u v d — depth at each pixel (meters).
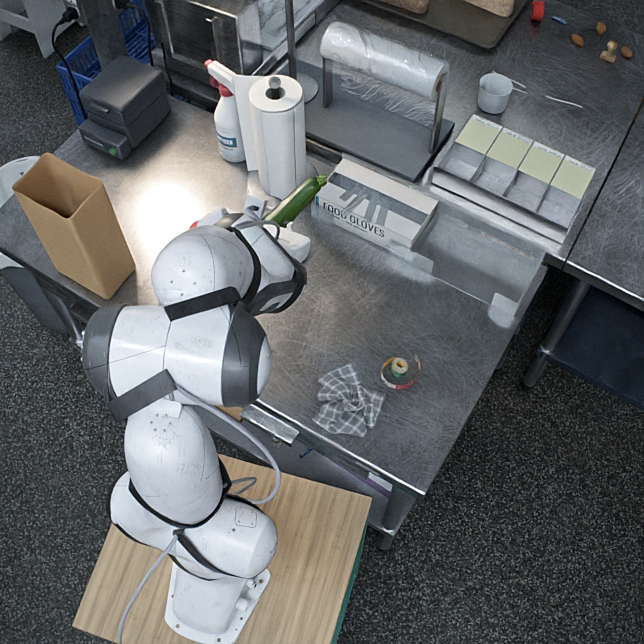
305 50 1.955
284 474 1.426
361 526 1.373
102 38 1.810
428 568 2.144
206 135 1.806
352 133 1.770
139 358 0.791
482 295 1.569
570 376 2.437
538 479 2.268
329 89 1.777
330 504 1.395
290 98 1.458
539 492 2.247
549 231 1.618
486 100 1.795
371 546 2.181
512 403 2.396
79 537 2.201
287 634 1.277
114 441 2.356
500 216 1.670
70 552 2.178
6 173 2.222
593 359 2.135
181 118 1.838
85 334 0.811
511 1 1.980
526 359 2.472
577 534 2.177
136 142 1.775
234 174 1.742
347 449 1.409
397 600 2.100
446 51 1.947
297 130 1.515
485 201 1.663
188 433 0.809
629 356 2.137
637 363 2.125
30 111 3.101
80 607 1.301
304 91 1.838
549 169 1.658
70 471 2.307
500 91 1.843
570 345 2.159
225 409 2.055
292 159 1.575
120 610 1.299
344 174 1.634
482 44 1.926
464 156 1.724
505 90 1.825
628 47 1.965
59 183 1.482
